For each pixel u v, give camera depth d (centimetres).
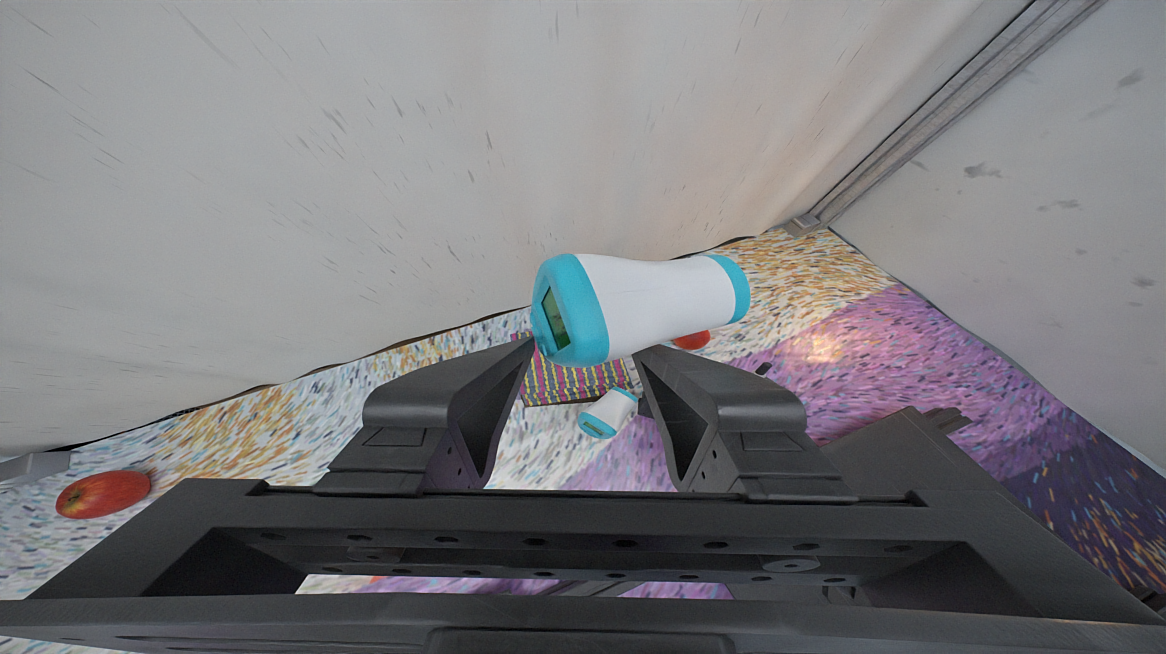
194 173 20.1
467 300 47.9
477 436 10.0
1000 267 46.5
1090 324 42.1
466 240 35.1
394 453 6.4
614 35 21.5
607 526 5.2
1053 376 47.5
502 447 45.1
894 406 47.5
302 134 20.2
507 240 37.2
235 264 27.7
